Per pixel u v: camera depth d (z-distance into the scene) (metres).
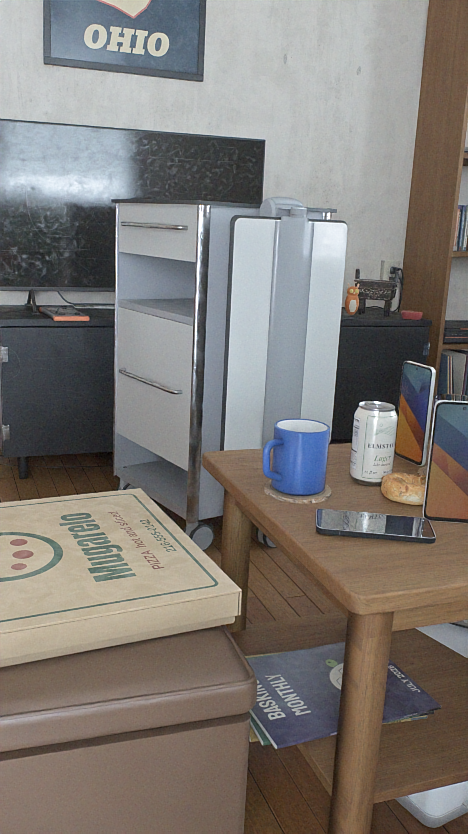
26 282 2.509
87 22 2.556
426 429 1.293
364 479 1.197
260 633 1.363
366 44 2.916
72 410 2.440
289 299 1.849
